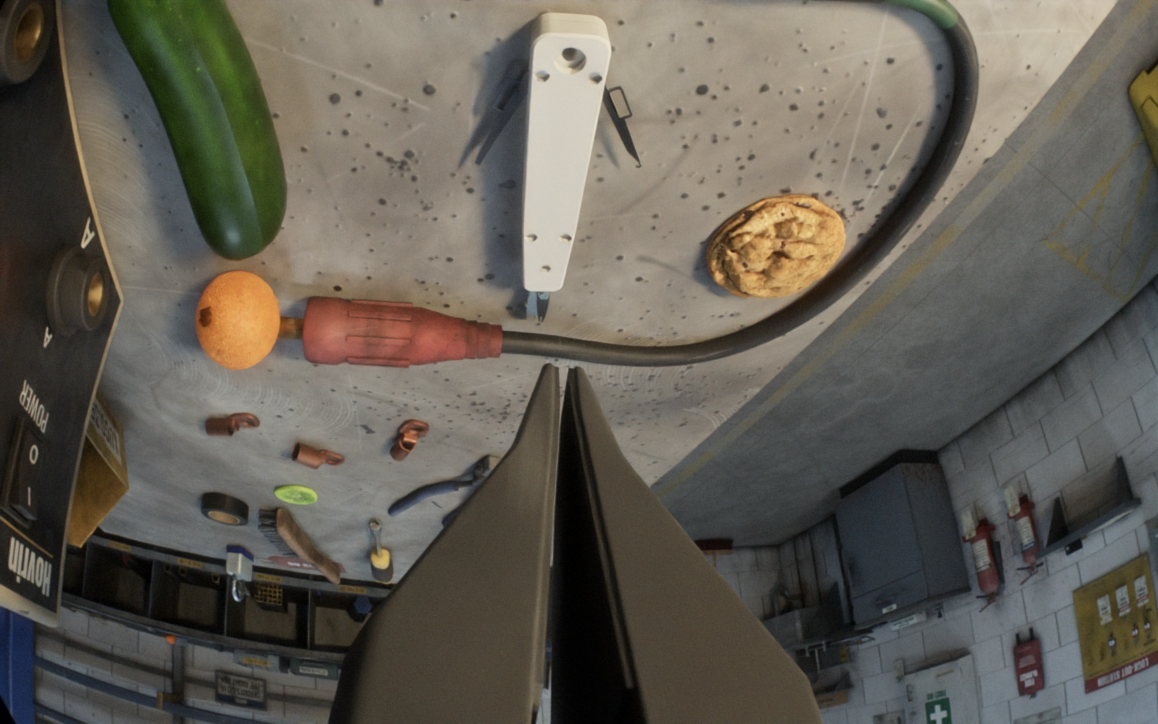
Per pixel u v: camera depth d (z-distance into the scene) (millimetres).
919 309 2019
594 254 336
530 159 254
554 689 101
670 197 304
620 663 61
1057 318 2161
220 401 434
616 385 457
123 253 283
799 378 2364
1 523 153
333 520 682
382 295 348
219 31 168
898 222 312
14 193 152
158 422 457
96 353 269
